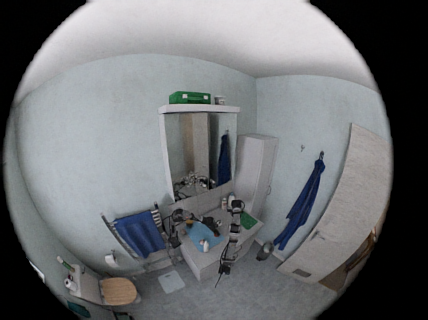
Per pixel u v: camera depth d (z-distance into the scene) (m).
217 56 0.682
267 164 1.107
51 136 0.359
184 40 0.458
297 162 0.961
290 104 0.872
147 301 0.694
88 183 0.611
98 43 0.239
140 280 0.993
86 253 0.647
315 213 0.781
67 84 0.322
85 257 0.638
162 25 0.289
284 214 1.158
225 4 0.152
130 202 0.826
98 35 0.180
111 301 0.363
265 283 0.867
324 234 0.537
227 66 0.868
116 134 0.647
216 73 0.853
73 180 0.535
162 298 0.787
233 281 1.026
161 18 0.234
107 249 0.790
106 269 0.814
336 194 0.476
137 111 0.674
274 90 0.969
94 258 0.708
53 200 0.426
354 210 0.292
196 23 0.301
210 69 0.815
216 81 0.881
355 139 0.287
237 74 0.959
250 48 0.498
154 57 0.582
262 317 0.357
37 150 0.282
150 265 1.036
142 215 0.795
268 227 1.397
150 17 0.209
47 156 0.362
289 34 0.220
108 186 0.703
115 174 0.713
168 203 1.014
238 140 1.204
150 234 0.884
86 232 0.643
